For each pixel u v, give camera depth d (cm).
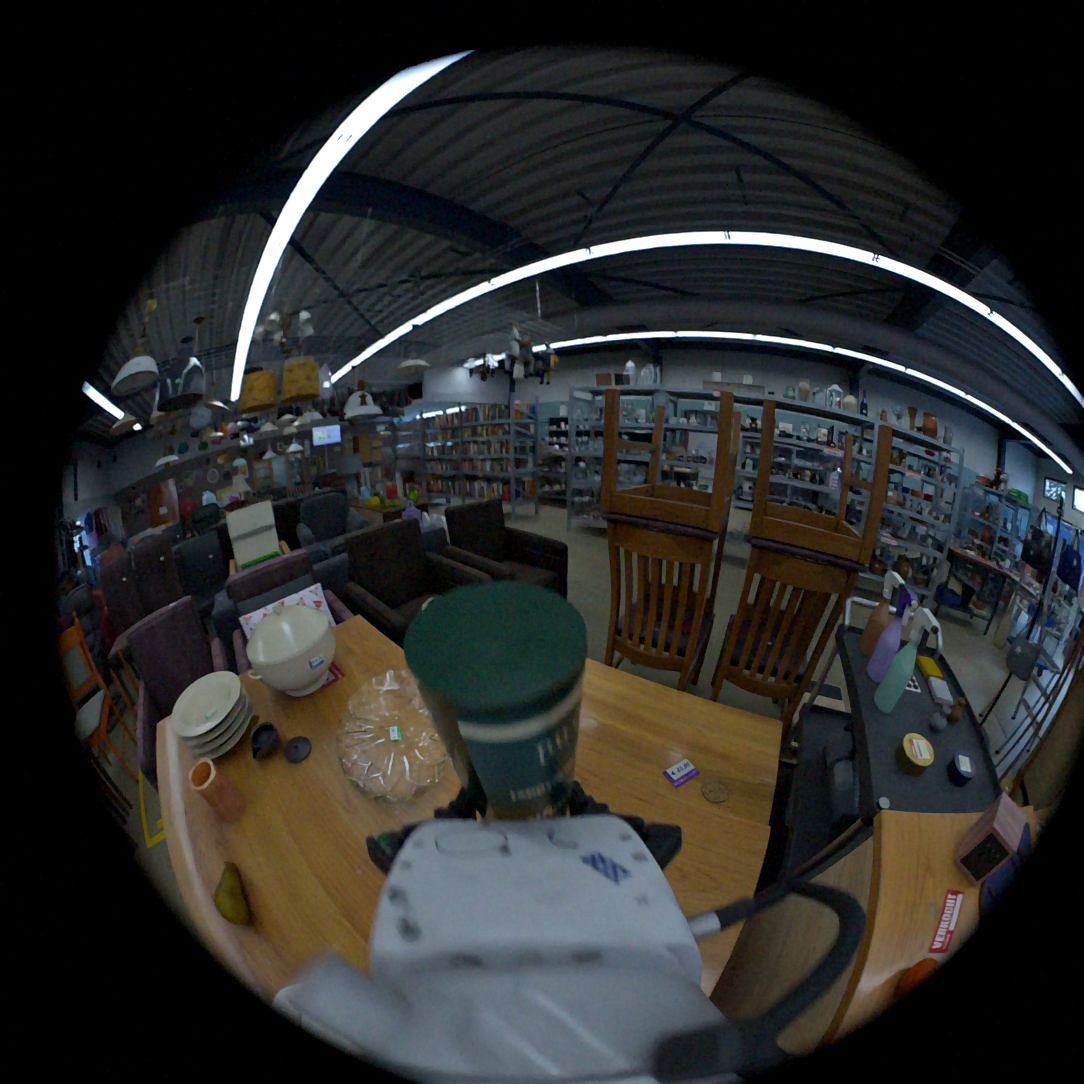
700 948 19.6
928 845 13.0
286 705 50.8
